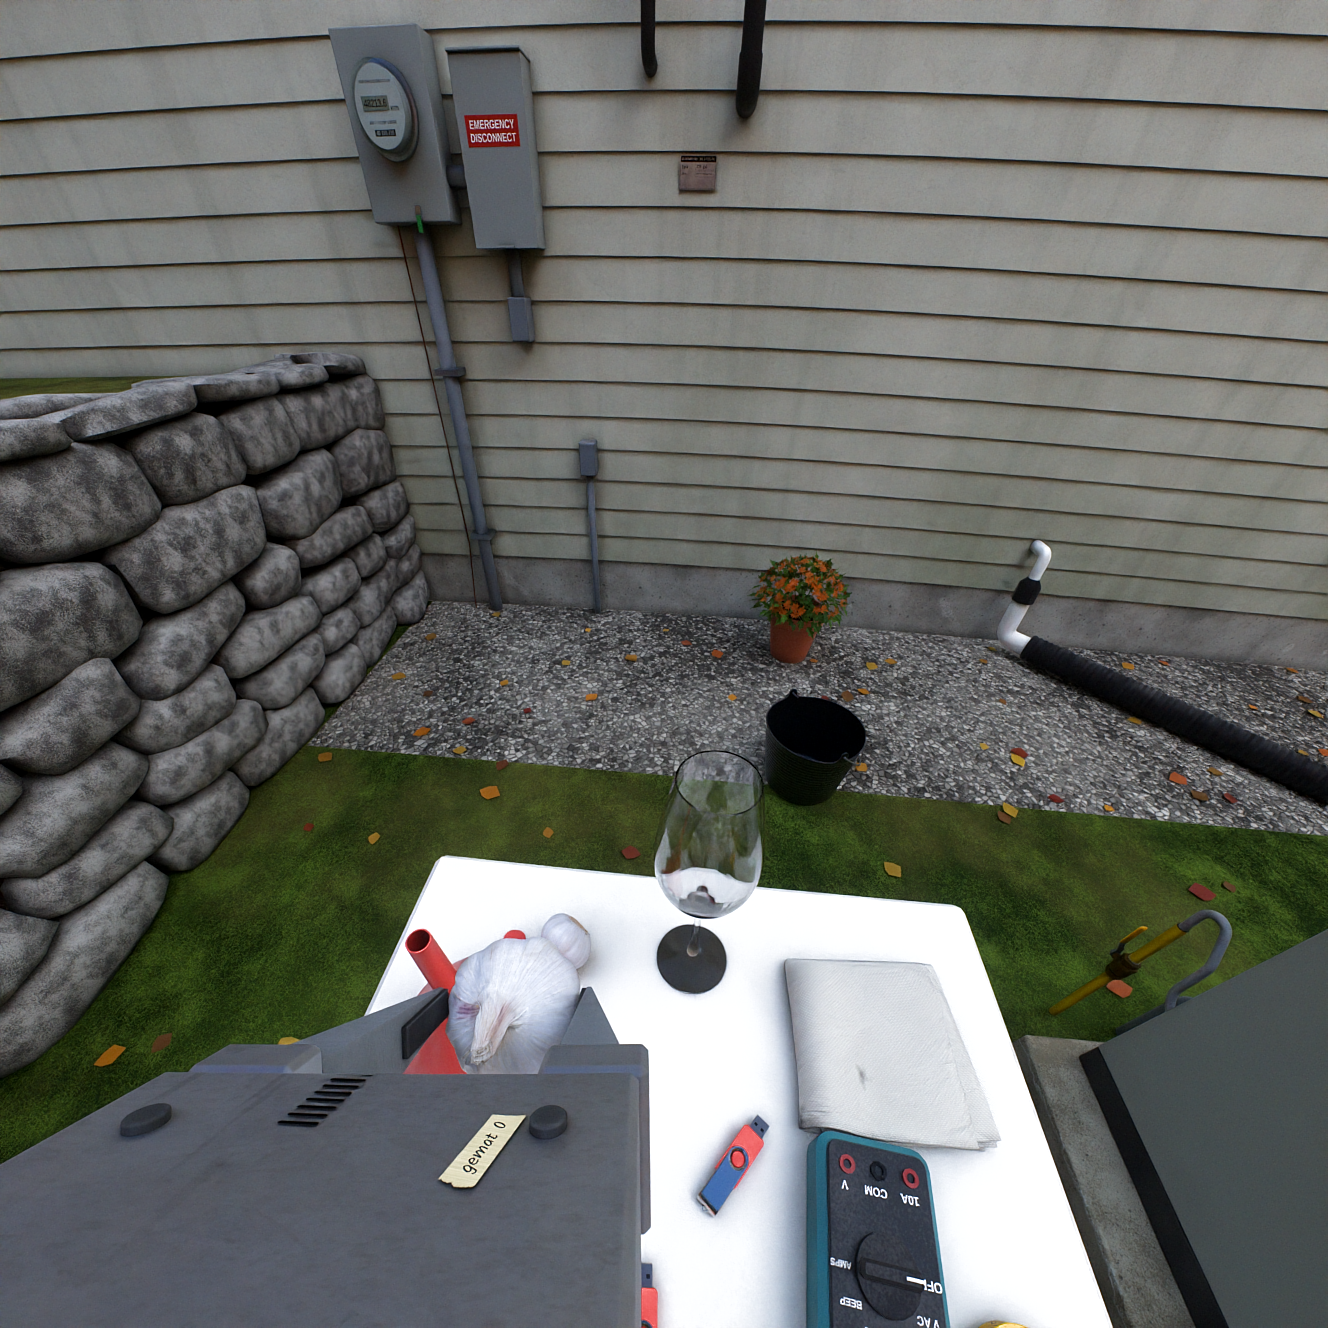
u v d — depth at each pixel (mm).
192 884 1384
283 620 1620
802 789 1559
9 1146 946
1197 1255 752
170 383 1224
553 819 1575
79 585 1042
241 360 1924
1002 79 1275
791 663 2228
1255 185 1342
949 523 2083
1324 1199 609
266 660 1578
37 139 1528
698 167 1452
